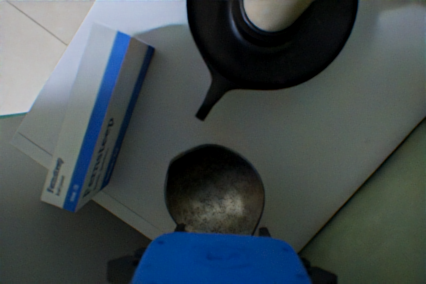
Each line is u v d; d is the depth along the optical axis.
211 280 0.135
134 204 0.302
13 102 0.908
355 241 0.252
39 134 0.288
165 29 0.264
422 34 0.259
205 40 0.232
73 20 0.851
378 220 0.245
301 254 0.307
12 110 0.914
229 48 0.238
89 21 0.264
